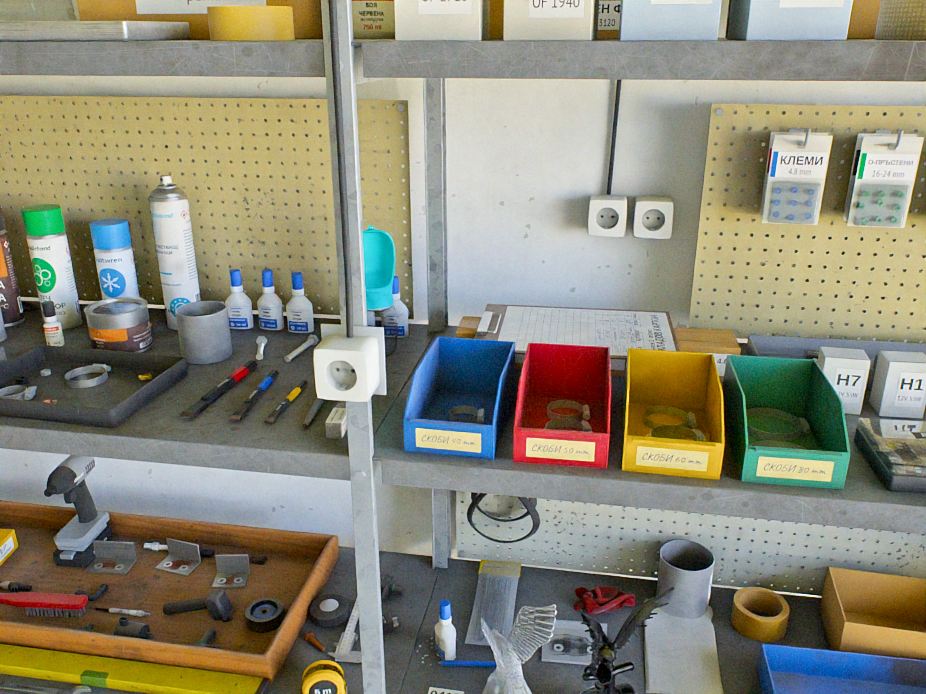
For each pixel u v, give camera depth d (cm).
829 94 133.7
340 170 90.7
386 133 140.9
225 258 155.1
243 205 150.5
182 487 187.4
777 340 137.0
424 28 88.6
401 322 145.4
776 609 153.0
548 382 120.8
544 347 118.9
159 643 139.8
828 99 134.0
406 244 147.6
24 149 154.2
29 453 191.8
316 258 160.6
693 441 98.9
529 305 156.3
